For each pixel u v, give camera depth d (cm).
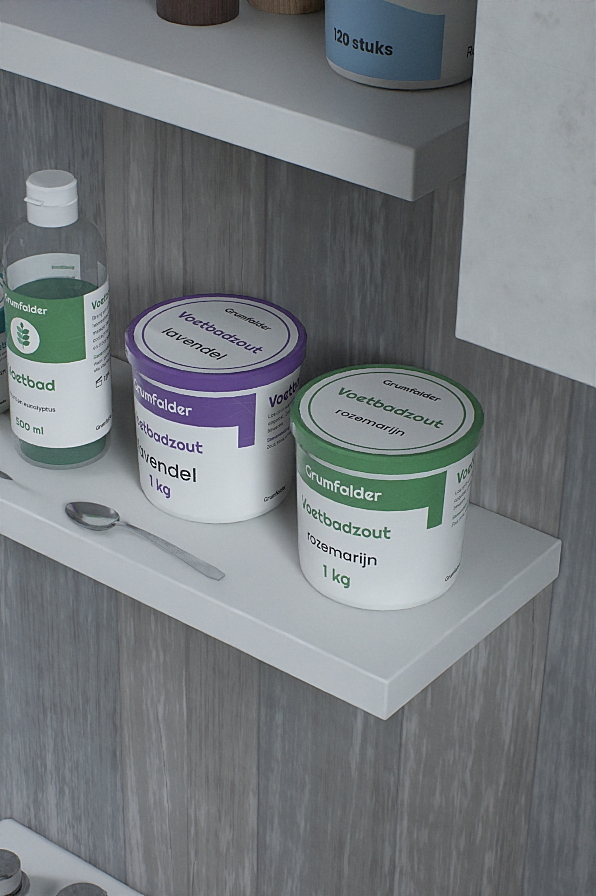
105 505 138.9
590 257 91.2
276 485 137.6
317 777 162.4
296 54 116.9
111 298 154.7
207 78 113.3
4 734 187.6
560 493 135.1
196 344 134.0
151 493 138.1
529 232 92.7
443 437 124.4
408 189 106.6
